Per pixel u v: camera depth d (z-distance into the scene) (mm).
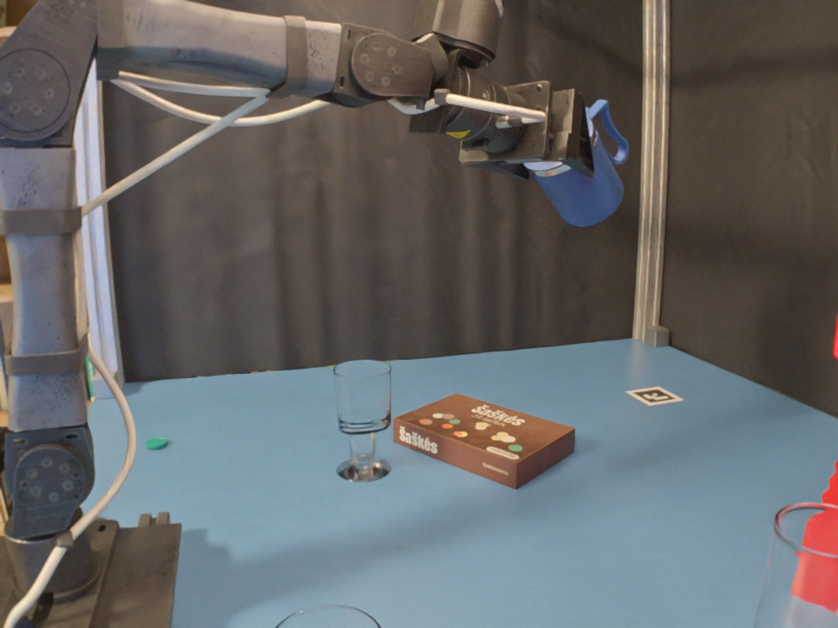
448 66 509
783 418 886
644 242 1291
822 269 896
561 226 1249
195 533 612
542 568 560
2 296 1352
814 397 920
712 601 497
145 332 1062
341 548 595
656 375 1100
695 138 1167
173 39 401
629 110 1244
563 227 1252
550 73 1179
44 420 401
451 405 876
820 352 906
